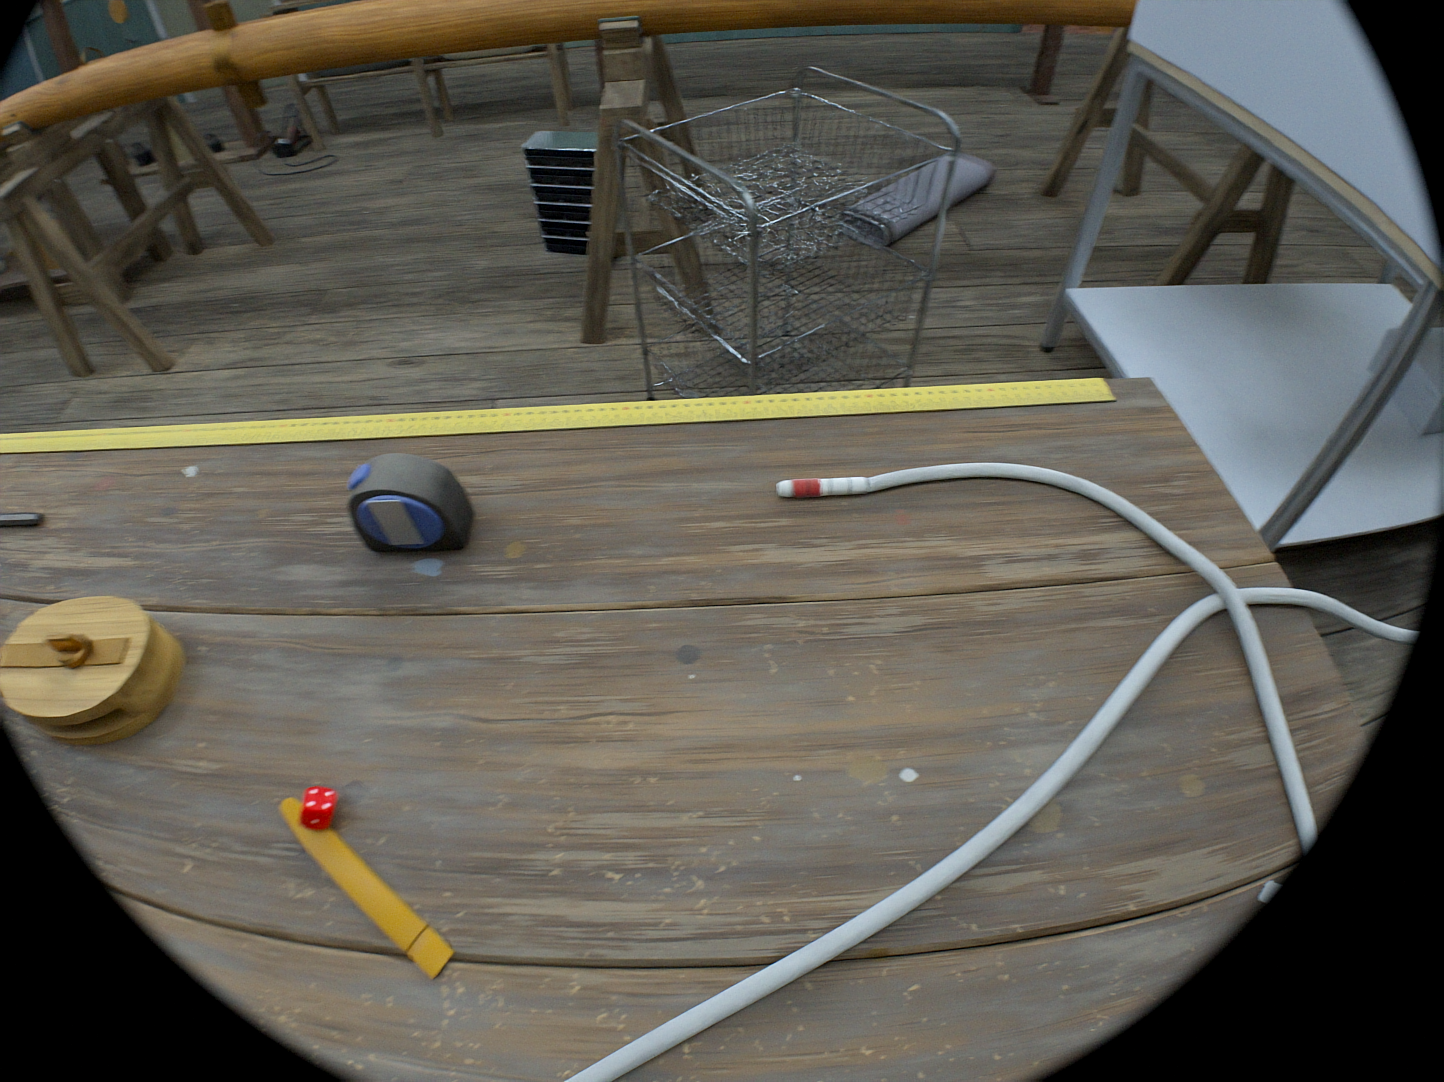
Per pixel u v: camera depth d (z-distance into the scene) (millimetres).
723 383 1899
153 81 1605
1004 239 2388
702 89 3758
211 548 453
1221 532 413
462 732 353
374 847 309
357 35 1569
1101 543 416
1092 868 282
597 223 1783
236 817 318
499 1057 242
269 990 255
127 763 336
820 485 452
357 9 1565
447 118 3639
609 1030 251
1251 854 271
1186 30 1159
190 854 302
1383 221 780
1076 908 271
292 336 2205
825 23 1606
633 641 389
